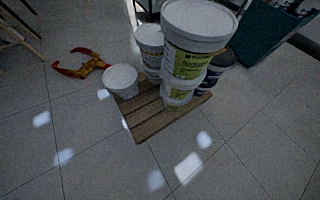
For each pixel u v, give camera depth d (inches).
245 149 32.40
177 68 13.94
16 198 22.66
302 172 30.78
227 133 34.34
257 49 43.91
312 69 56.21
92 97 35.89
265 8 36.52
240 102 40.95
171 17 9.99
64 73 39.25
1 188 23.18
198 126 34.54
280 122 38.31
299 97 45.31
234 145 32.67
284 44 66.34
